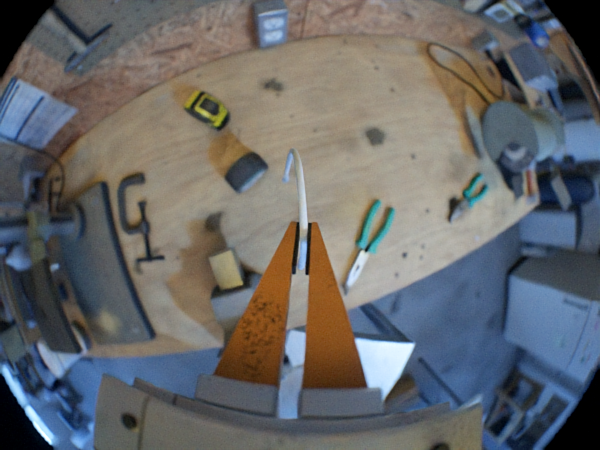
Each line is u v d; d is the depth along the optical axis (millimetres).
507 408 1422
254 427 52
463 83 467
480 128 478
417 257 476
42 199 378
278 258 113
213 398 59
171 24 244
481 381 1640
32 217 194
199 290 442
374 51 442
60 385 1076
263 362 73
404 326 1456
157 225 427
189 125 421
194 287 440
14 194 274
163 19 206
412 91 455
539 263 1257
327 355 76
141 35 229
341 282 464
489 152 409
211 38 337
